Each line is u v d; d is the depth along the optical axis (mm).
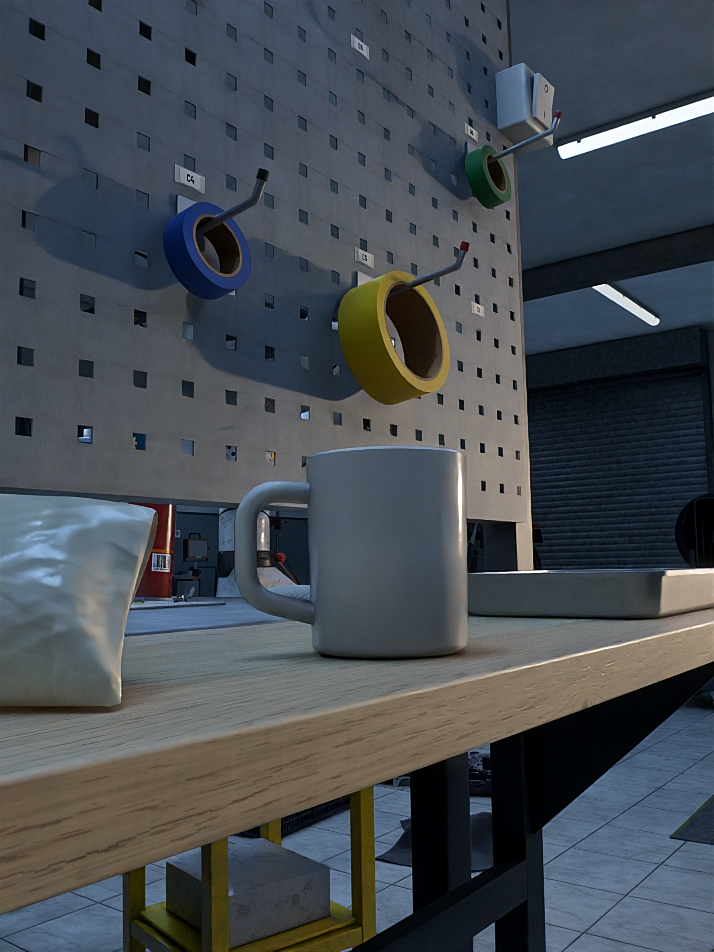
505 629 547
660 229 6290
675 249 6360
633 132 4680
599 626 555
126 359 506
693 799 3320
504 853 878
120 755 195
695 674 792
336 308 673
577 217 6054
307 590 991
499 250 907
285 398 617
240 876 1706
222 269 559
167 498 526
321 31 685
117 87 515
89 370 7761
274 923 1660
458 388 815
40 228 466
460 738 311
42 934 2176
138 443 8138
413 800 951
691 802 3280
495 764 892
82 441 952
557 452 10022
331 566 392
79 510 293
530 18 3808
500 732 335
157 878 2578
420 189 788
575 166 5267
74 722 235
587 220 6110
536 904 873
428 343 709
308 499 411
